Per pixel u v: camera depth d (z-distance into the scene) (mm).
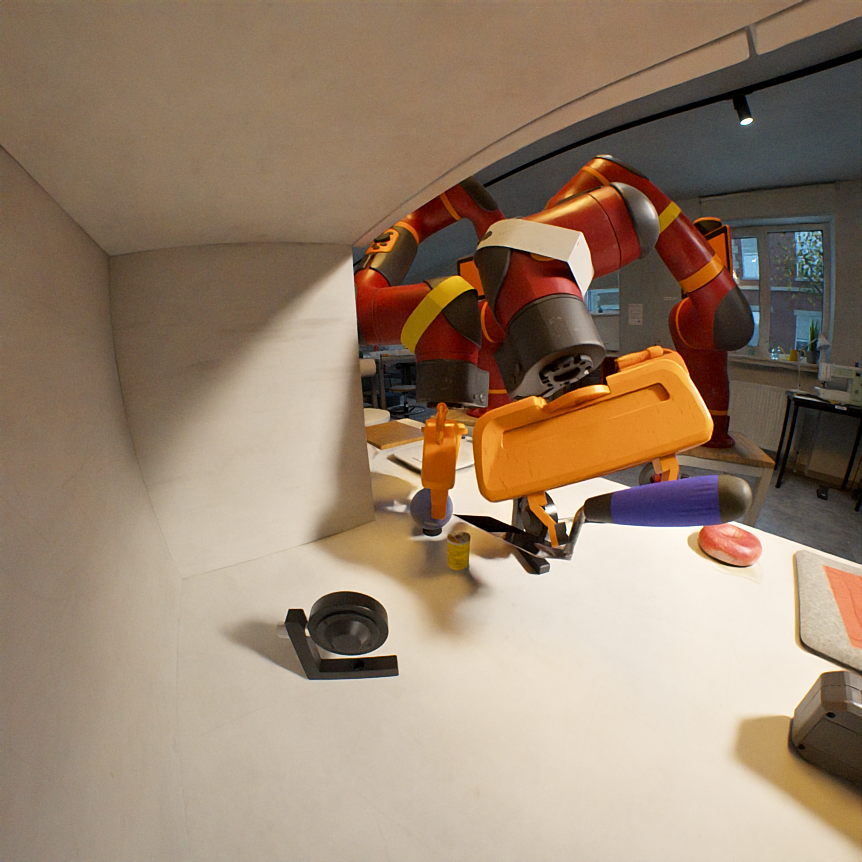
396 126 135
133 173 117
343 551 391
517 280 246
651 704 146
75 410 152
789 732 76
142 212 164
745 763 76
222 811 97
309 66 81
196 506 320
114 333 236
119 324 237
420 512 392
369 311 399
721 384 571
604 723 146
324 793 121
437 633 257
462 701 188
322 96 103
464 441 761
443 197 546
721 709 117
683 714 128
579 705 166
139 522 238
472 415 1044
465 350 374
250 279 303
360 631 191
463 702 187
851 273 892
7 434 79
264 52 68
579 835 80
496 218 570
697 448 597
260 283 310
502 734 157
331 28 62
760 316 1751
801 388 1524
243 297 304
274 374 343
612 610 247
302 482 390
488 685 199
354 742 158
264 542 375
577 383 3626
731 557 247
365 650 205
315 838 92
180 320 273
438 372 374
